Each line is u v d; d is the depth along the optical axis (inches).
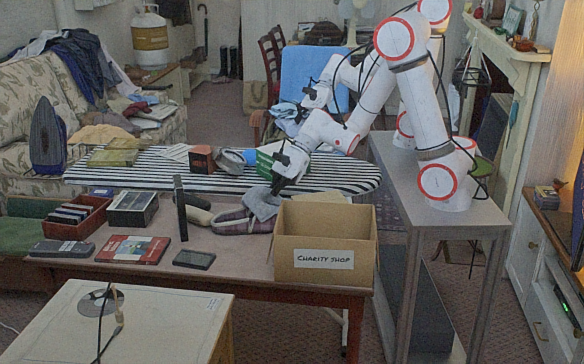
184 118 146.16
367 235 60.41
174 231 64.65
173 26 223.83
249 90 192.96
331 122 65.68
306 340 86.78
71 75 126.70
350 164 78.38
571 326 74.89
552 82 84.88
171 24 222.86
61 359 44.87
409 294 65.53
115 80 139.02
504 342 86.31
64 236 62.15
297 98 145.30
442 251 111.58
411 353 75.98
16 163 103.82
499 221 61.52
